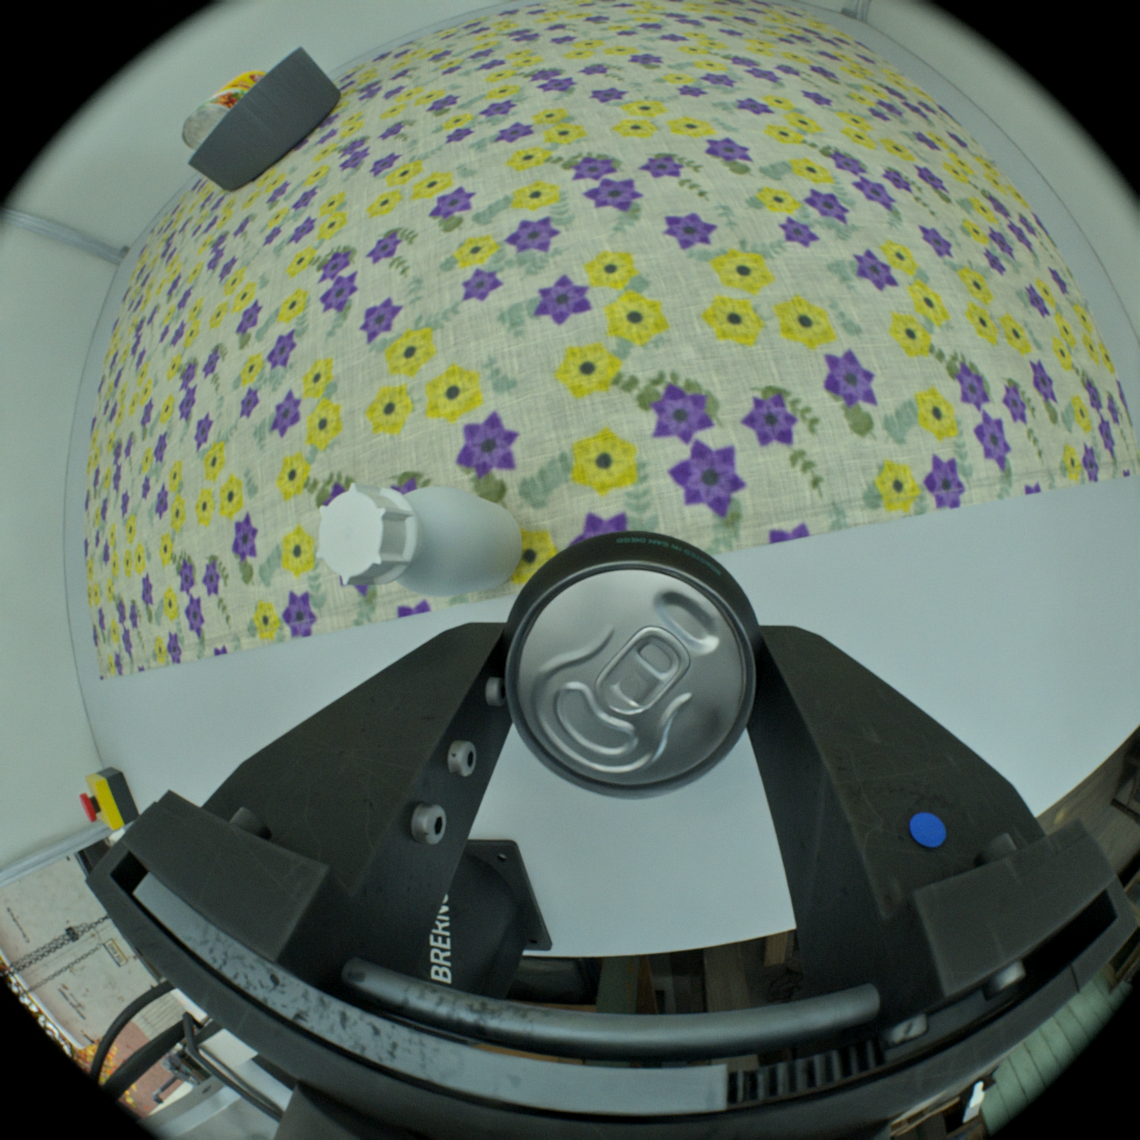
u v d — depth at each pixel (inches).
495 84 6.43
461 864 7.20
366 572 3.72
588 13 5.34
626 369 6.65
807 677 2.79
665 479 6.68
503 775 7.53
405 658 3.38
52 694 10.00
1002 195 3.80
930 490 5.83
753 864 6.83
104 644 10.71
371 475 7.56
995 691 5.73
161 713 9.83
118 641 10.28
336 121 7.43
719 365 6.38
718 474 6.53
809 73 4.58
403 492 7.46
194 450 8.64
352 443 7.61
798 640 3.30
